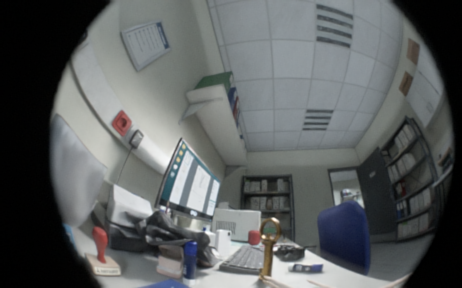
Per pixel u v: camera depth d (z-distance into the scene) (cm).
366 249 20.1
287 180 272.3
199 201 63.8
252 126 256.9
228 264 24.4
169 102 63.3
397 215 90.4
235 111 107.4
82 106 10.8
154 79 47.8
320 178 264.3
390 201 120.0
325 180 259.1
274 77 167.0
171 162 44.5
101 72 14.7
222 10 85.3
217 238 38.9
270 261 19.1
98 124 20.3
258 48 131.7
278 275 20.1
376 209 156.9
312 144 294.4
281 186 233.1
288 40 117.9
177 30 52.4
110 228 9.5
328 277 13.2
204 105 80.9
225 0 73.1
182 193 50.1
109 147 26.4
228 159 152.3
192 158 59.2
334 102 188.0
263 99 201.7
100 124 21.3
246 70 160.2
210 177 78.3
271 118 236.0
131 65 30.1
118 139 31.0
